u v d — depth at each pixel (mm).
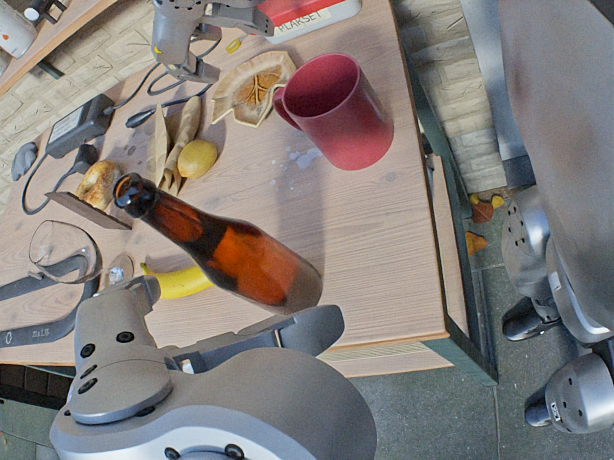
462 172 1203
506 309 1131
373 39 541
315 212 475
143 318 216
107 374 130
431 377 1156
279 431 92
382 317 395
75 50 778
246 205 526
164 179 617
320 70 441
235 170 559
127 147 713
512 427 998
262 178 531
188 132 595
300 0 548
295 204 492
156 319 524
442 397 1119
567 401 446
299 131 534
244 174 549
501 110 1088
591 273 213
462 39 781
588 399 402
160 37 383
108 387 121
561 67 155
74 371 950
